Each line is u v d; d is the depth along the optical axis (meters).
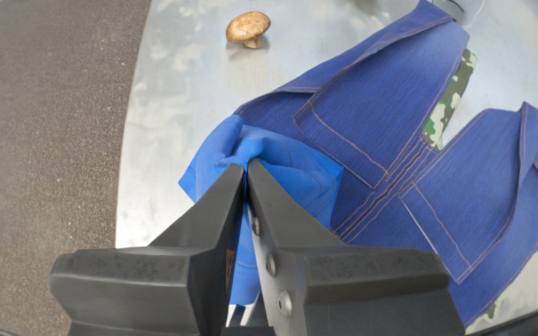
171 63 0.330
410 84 0.317
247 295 0.220
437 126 0.318
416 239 0.287
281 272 0.072
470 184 0.301
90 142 1.243
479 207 0.294
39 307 1.051
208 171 0.148
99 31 1.395
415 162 0.305
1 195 1.161
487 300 0.265
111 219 1.167
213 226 0.081
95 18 1.420
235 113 0.295
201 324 0.060
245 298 0.225
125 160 0.301
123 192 0.293
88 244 1.137
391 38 0.307
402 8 0.367
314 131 0.302
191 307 0.051
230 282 0.100
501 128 0.308
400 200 0.295
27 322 1.026
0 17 1.454
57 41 1.382
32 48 1.372
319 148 0.301
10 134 1.239
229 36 0.314
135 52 1.361
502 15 0.387
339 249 0.063
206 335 0.066
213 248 0.071
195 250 0.064
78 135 1.249
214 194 0.095
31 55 1.360
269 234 0.082
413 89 0.316
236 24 0.308
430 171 0.301
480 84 0.344
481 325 0.270
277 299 0.080
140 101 0.318
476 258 0.276
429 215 0.291
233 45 0.338
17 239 1.117
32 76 1.324
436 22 0.319
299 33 0.346
